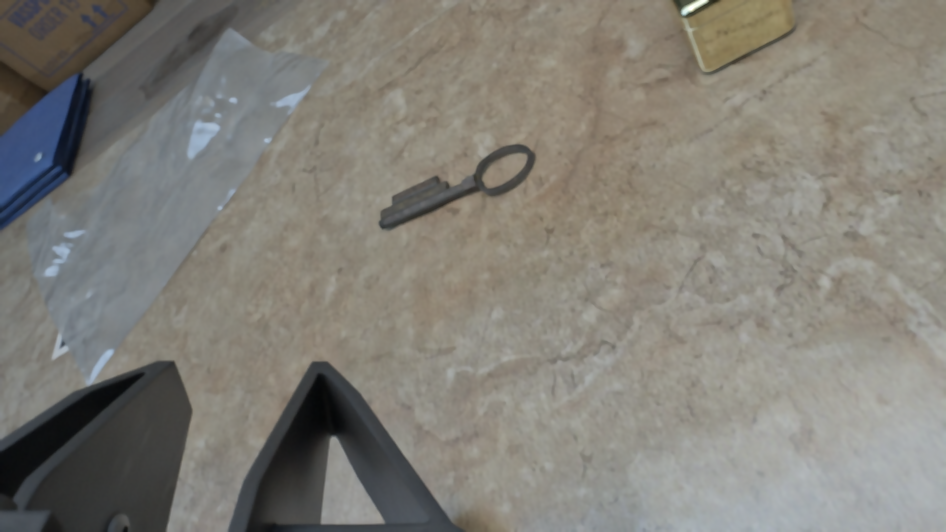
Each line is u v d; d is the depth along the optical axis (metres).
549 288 0.361
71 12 1.372
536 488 0.308
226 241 0.562
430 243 0.429
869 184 0.297
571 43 0.456
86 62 1.455
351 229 0.480
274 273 0.502
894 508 0.234
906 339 0.258
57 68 1.448
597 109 0.411
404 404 0.373
